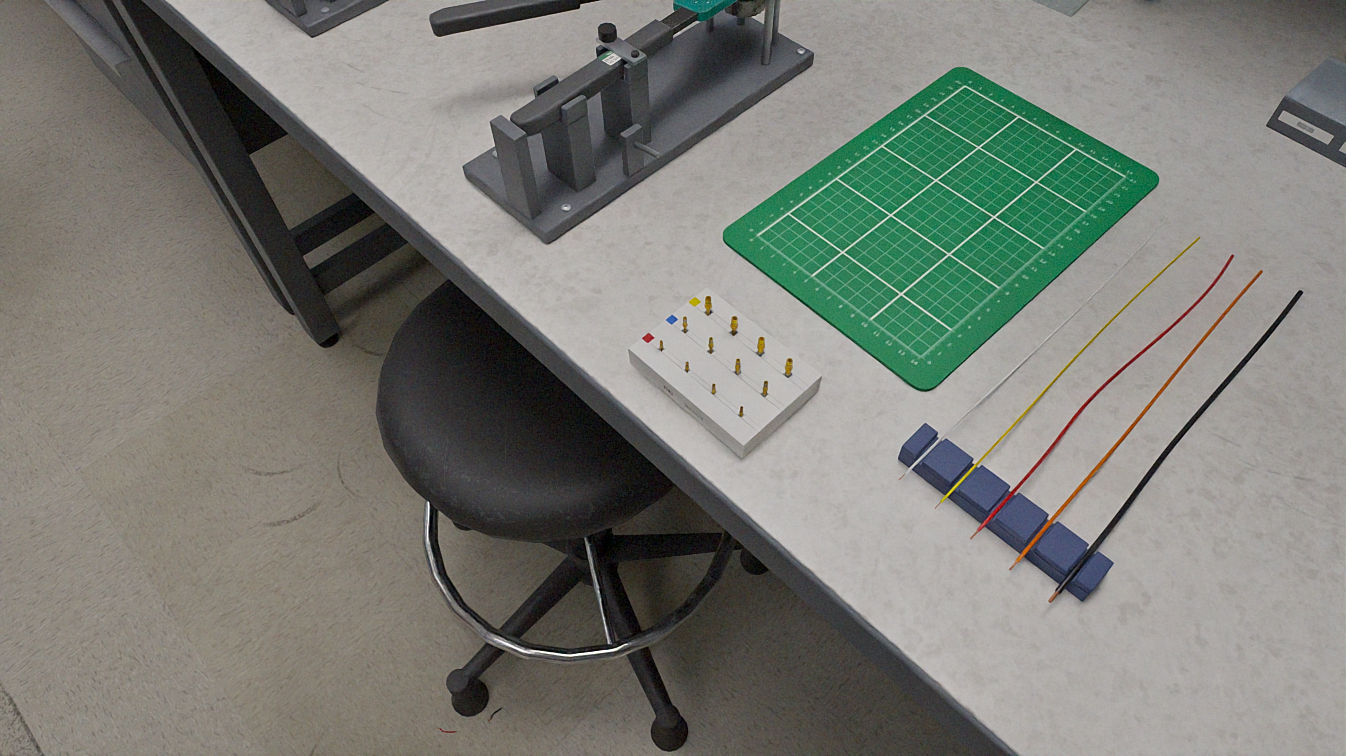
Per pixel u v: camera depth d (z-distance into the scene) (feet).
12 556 4.790
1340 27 2.457
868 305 1.906
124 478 5.052
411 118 2.285
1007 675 1.472
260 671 4.423
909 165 2.150
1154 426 1.739
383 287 5.832
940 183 2.114
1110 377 1.801
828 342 1.864
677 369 1.766
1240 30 2.454
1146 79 2.339
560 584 4.220
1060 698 1.450
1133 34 2.451
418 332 3.137
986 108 2.266
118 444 5.180
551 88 1.917
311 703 4.332
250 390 5.384
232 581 4.695
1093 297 1.924
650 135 2.150
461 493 2.797
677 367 1.769
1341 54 2.389
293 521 4.888
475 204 2.107
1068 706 1.442
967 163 2.152
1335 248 1.996
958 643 1.503
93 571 4.736
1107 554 1.590
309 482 5.024
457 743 4.220
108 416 5.290
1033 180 2.116
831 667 4.402
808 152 2.195
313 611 4.594
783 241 2.014
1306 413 1.752
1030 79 2.345
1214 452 1.705
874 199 2.087
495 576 4.691
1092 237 2.010
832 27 2.484
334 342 5.558
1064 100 2.295
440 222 2.075
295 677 4.404
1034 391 1.789
